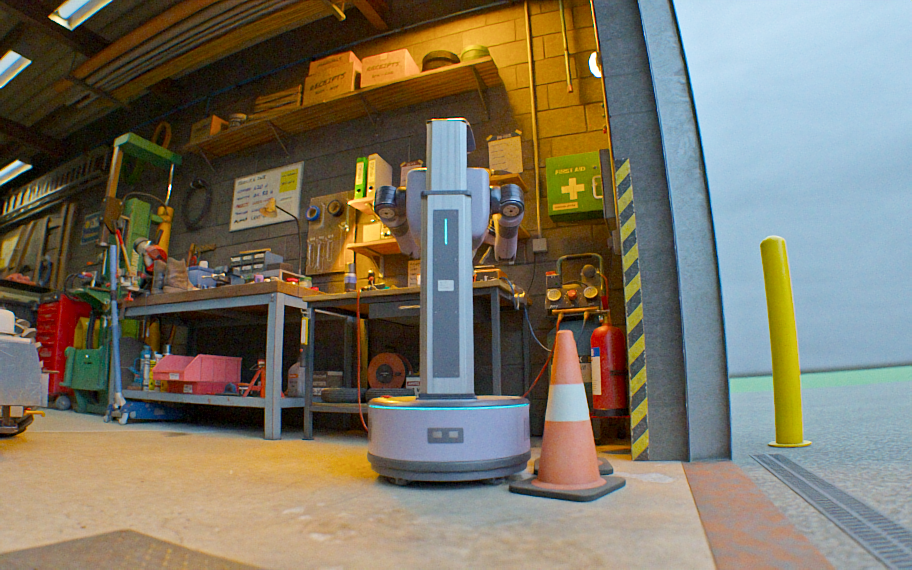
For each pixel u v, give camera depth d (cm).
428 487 139.0
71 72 331.9
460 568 75.1
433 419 134.0
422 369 146.6
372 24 354.0
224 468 157.3
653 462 168.4
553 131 297.6
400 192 174.5
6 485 98.6
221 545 80.4
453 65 296.1
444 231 152.4
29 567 56.0
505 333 287.7
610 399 197.4
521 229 273.8
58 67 402.2
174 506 103.5
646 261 184.0
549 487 125.9
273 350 250.9
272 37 408.5
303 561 76.0
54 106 464.5
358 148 348.5
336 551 82.1
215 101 420.0
